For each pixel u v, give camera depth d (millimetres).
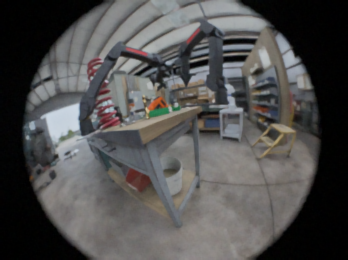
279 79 654
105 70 239
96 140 625
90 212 512
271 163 736
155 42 3481
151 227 492
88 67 226
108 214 565
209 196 725
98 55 3069
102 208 622
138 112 701
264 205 354
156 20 1794
